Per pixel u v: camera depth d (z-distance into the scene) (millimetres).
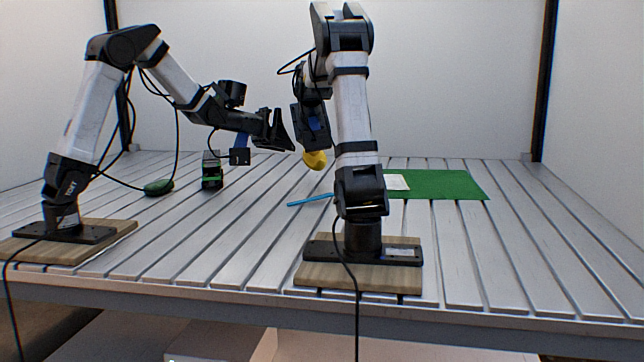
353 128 757
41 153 1396
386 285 687
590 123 1088
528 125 1497
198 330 1338
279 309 733
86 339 1524
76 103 881
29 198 1198
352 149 751
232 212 1063
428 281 724
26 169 1343
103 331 1568
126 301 791
